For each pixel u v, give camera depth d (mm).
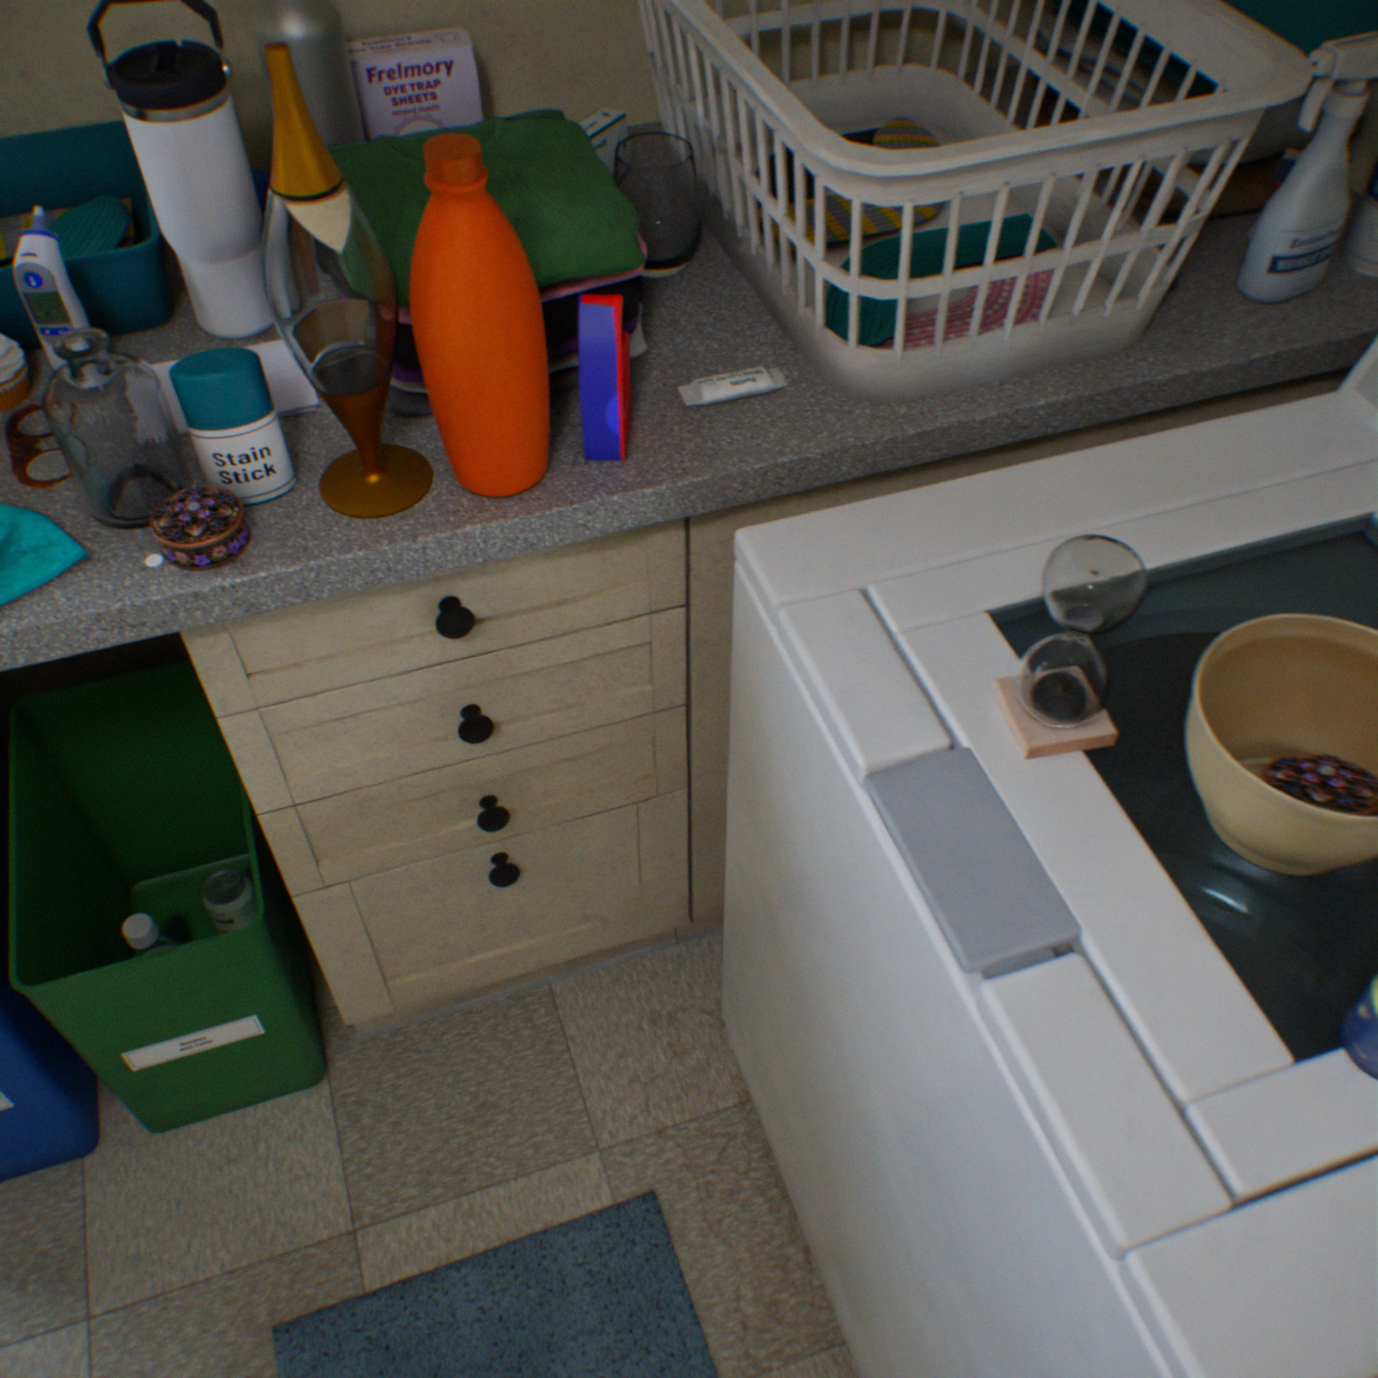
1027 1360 869
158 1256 1564
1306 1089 738
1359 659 844
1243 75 1091
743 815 1266
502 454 1033
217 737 1758
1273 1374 644
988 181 989
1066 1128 727
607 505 1083
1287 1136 720
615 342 1036
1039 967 793
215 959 1420
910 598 996
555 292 1097
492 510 1068
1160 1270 677
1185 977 785
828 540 1044
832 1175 1280
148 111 1058
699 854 1578
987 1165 851
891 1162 1067
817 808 1021
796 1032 1277
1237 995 777
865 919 972
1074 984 785
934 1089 916
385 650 1173
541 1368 1478
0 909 1471
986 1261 900
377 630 1164
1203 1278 674
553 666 1271
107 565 1025
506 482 1059
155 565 1023
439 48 1295
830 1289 1423
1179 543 1037
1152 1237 692
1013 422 1168
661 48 1293
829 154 946
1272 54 1056
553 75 1443
